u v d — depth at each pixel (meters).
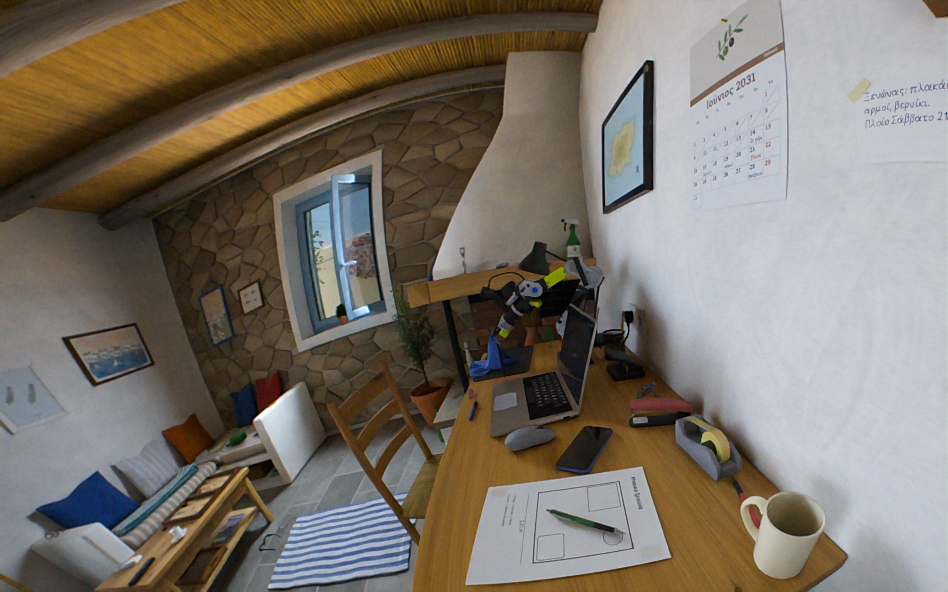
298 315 1.341
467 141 1.506
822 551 0.396
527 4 0.604
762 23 0.236
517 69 1.087
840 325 0.343
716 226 0.524
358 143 1.026
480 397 0.838
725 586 0.358
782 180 0.352
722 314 0.579
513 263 1.430
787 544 0.323
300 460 1.363
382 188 1.349
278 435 1.133
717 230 0.525
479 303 2.102
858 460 0.355
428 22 0.442
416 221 1.626
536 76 1.168
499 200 1.342
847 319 0.331
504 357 1.122
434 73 0.901
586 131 1.304
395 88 0.797
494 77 1.115
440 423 1.451
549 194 1.449
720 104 0.399
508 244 1.395
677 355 0.812
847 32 0.157
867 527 0.350
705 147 0.479
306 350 1.486
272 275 1.028
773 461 0.525
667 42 0.448
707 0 0.282
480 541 0.397
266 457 1.032
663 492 0.517
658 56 0.503
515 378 0.963
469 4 0.460
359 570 0.880
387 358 1.934
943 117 0.138
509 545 0.400
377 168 1.234
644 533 0.437
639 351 1.112
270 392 1.266
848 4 0.127
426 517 0.423
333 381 1.719
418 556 0.351
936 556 0.254
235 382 1.025
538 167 1.403
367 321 1.724
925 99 0.142
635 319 1.051
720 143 0.438
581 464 0.565
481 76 1.062
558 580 0.358
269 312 1.128
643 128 0.644
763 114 0.331
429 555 0.358
